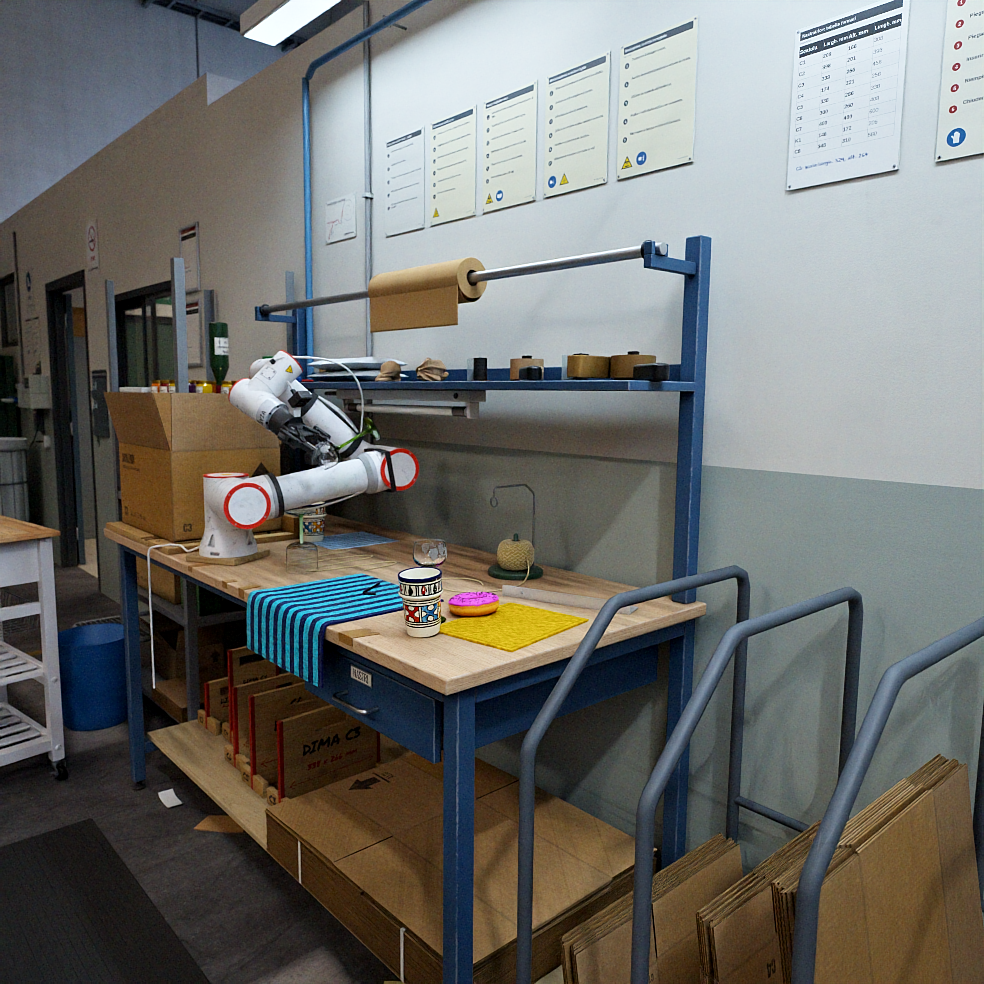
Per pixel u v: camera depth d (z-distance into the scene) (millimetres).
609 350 1920
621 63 1826
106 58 7706
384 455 2164
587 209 1939
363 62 2598
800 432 1574
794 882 988
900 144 1398
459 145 2268
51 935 1972
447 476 2428
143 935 1974
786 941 966
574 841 1867
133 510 2507
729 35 1625
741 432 1671
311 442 2000
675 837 1793
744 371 1656
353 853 1813
